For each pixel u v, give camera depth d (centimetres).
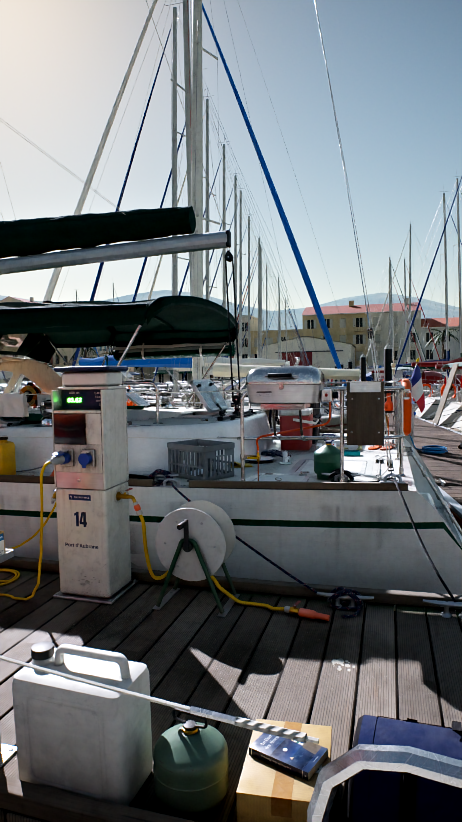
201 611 267.4
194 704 188.9
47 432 417.4
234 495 337.9
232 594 286.1
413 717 178.5
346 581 332.5
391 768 53.9
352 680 202.3
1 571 324.7
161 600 270.6
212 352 642.6
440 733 133.4
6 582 303.7
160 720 180.0
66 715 141.1
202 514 264.5
